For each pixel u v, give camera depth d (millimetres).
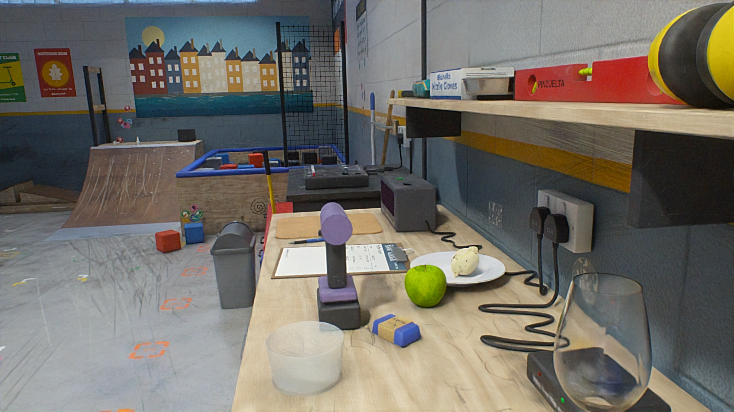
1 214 6079
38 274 3941
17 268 4097
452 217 1643
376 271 1156
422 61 1912
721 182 502
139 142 6637
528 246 1161
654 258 743
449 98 1133
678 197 499
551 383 643
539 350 783
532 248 1141
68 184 6727
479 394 684
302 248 1341
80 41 6390
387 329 830
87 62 6450
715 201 506
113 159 6096
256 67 6722
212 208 4878
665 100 534
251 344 839
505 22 1219
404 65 2375
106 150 6135
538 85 812
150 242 4734
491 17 1303
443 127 1555
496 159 1322
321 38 6762
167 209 5629
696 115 379
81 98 6529
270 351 815
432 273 940
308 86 6861
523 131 1154
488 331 862
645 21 735
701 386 667
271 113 6871
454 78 1094
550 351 711
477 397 678
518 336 841
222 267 3120
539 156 1083
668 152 488
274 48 6702
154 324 3012
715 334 639
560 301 975
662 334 735
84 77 6033
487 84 935
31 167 6623
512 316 916
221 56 6637
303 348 821
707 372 655
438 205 1821
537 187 1100
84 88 6509
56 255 4414
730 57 348
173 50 6545
